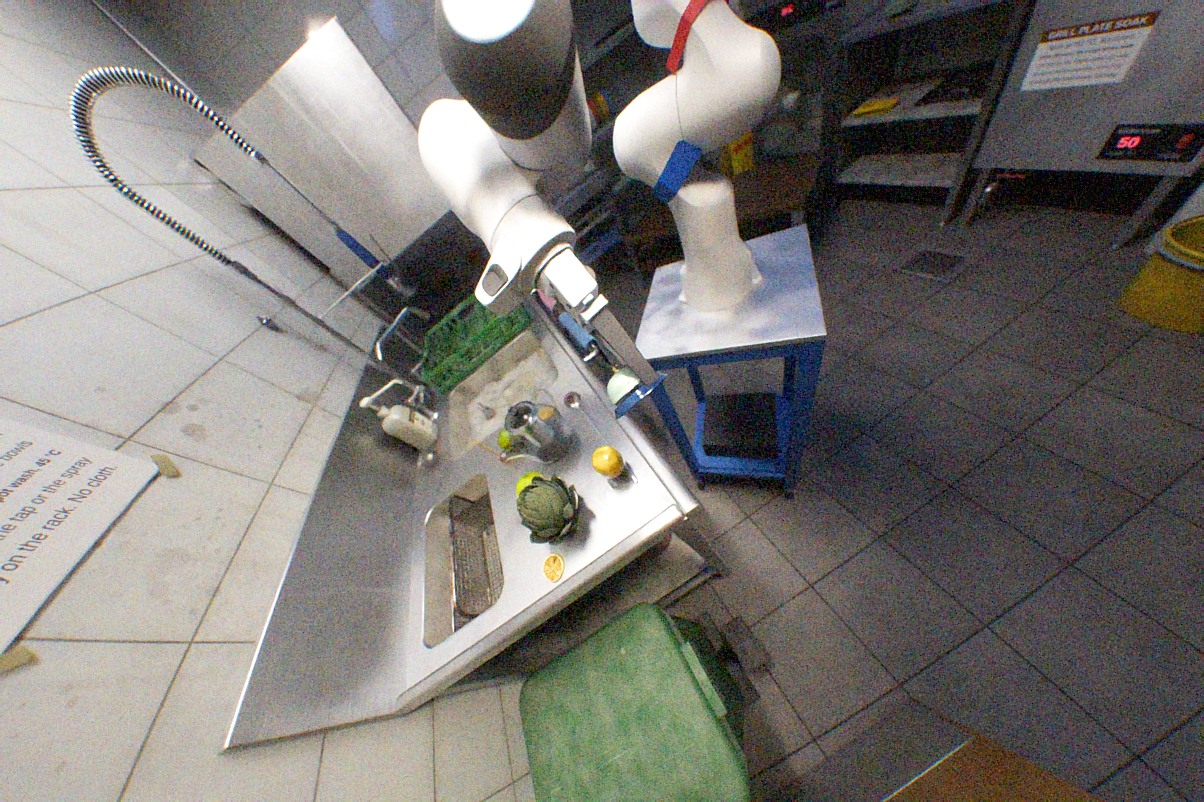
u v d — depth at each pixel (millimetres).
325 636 473
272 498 554
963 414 1010
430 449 905
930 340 1194
